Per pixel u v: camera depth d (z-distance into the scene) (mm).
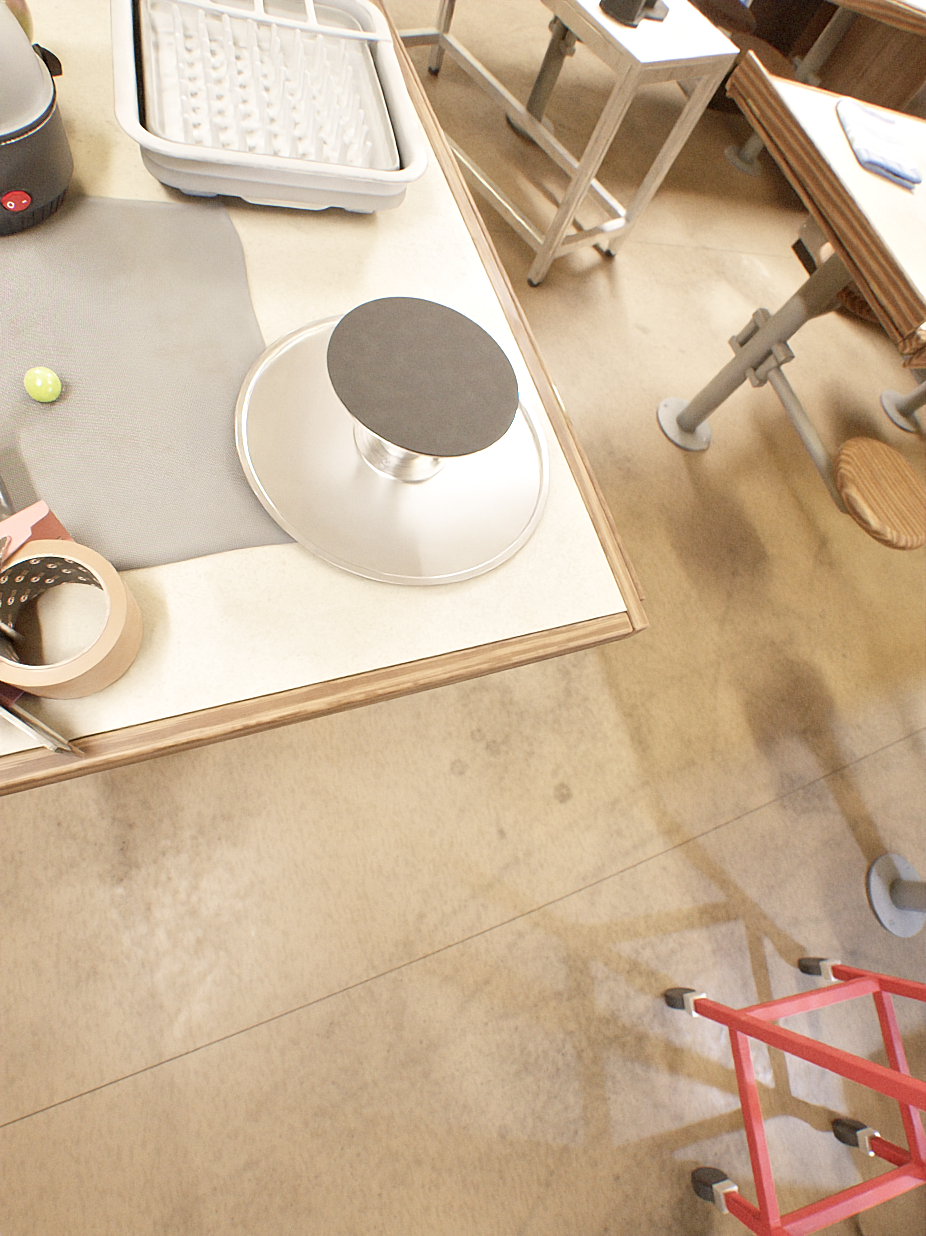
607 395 1735
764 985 1242
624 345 1843
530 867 1186
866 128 1160
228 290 538
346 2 651
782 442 1914
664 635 1487
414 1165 952
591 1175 1021
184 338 508
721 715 1455
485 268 658
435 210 668
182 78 538
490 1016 1068
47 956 908
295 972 1003
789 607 1656
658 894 1245
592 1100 1066
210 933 987
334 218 616
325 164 535
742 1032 972
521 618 510
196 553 444
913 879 1444
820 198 1009
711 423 1836
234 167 521
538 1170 1000
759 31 2386
